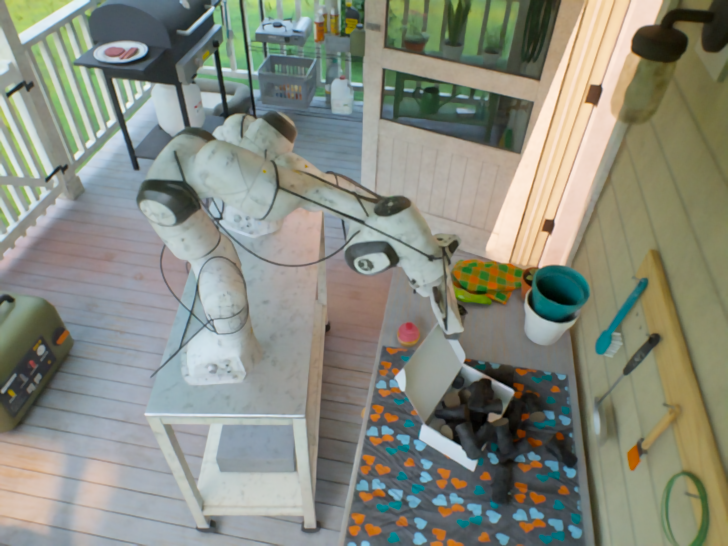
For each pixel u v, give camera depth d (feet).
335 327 8.938
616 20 7.039
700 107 3.420
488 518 4.005
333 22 12.390
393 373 4.882
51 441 7.366
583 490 4.182
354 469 4.240
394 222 3.304
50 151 10.231
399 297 5.545
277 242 6.275
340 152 12.638
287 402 4.794
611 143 4.846
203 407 4.731
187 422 4.771
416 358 4.322
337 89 12.537
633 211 4.330
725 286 2.843
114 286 9.414
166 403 4.746
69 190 10.902
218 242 4.105
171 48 9.769
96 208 10.894
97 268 9.712
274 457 6.209
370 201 3.744
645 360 3.717
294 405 4.775
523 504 4.087
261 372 5.007
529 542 3.895
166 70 10.061
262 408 4.744
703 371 2.931
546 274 4.707
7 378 7.023
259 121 4.674
